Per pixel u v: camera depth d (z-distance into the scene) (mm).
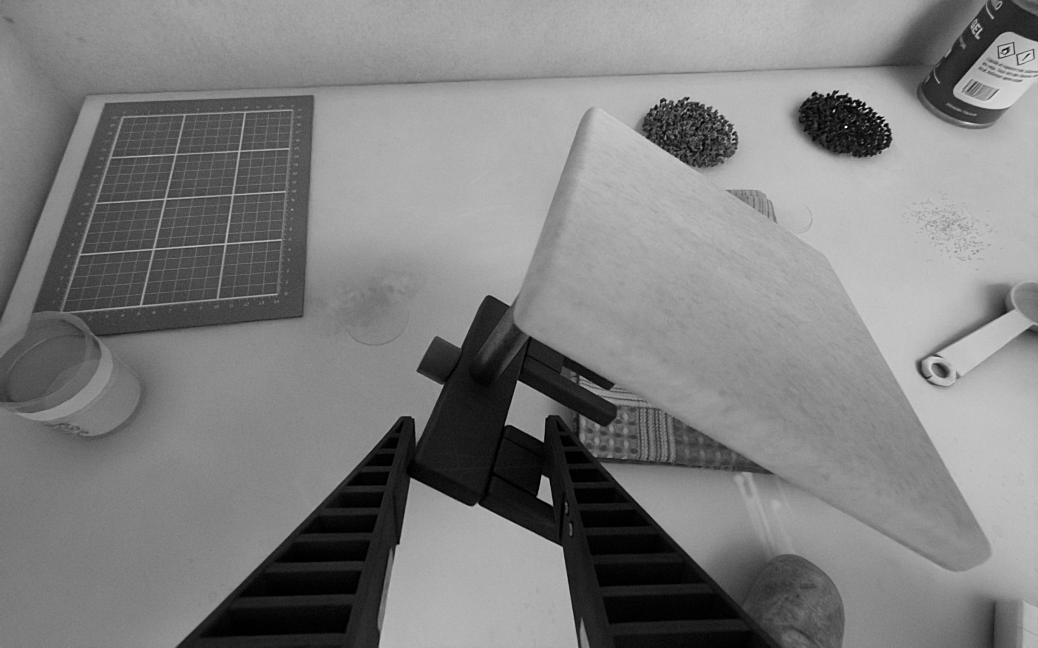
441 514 316
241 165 442
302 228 413
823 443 111
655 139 479
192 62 469
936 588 314
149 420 332
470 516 316
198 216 412
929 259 446
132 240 396
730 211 197
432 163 462
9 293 396
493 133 487
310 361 360
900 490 114
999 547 329
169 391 342
